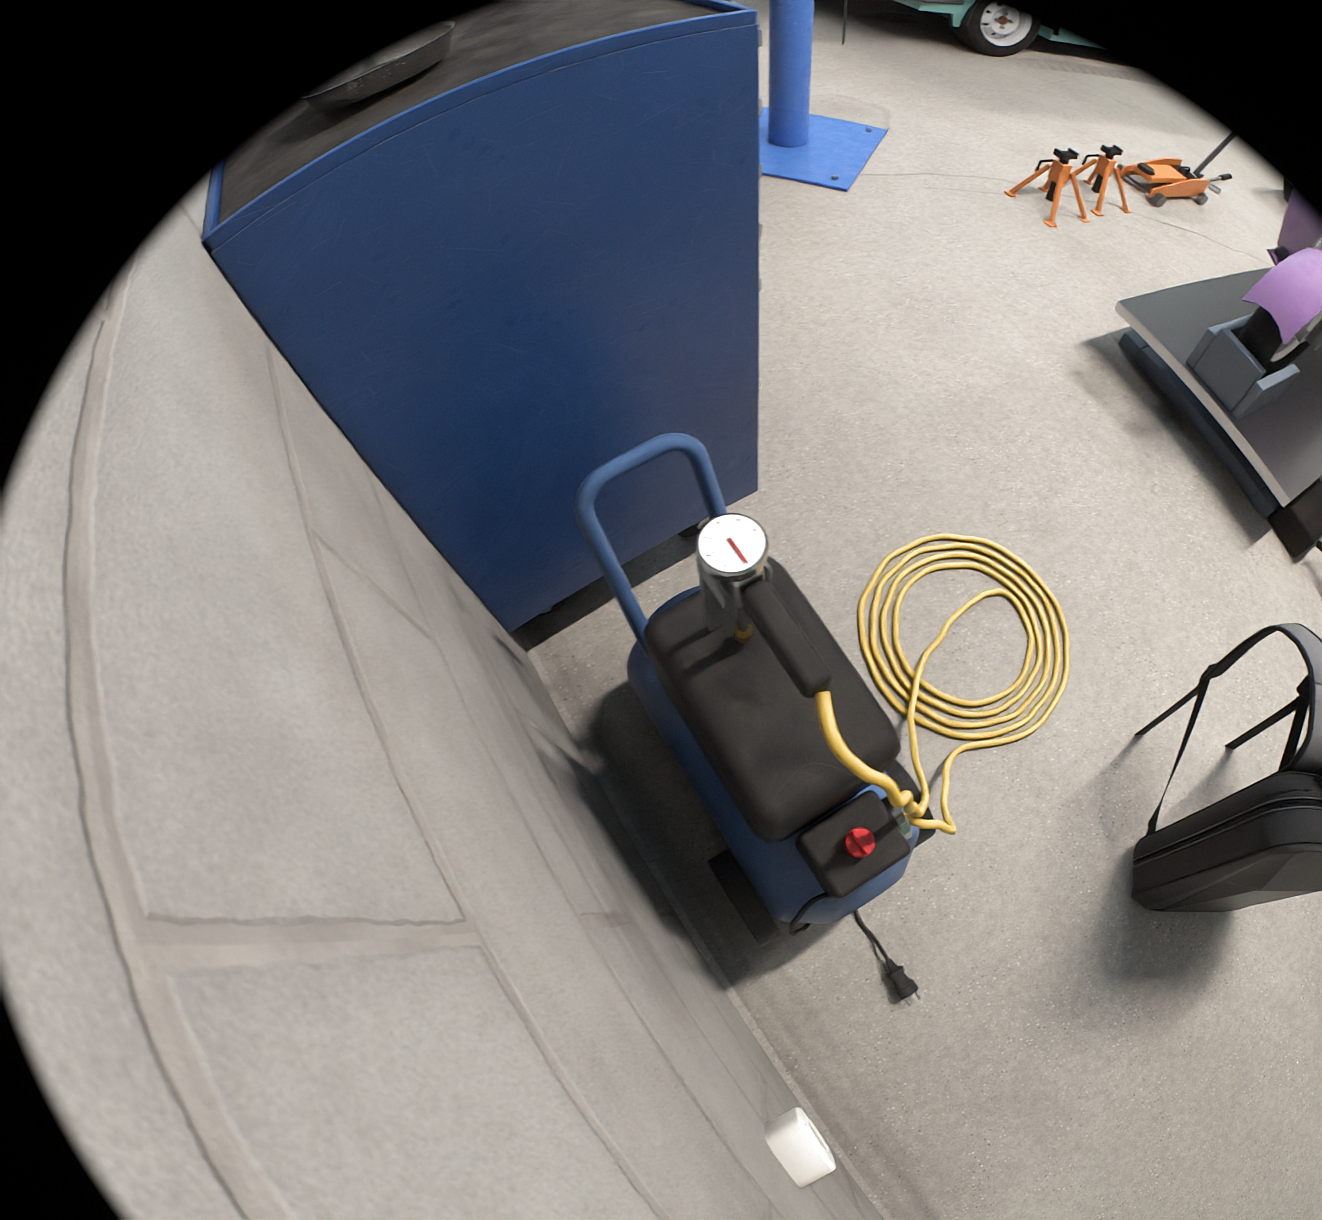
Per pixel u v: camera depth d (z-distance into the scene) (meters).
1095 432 1.312
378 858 0.246
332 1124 0.128
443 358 0.546
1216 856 0.828
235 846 0.155
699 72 0.367
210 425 0.241
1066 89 1.796
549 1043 0.301
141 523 0.159
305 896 0.180
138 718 0.131
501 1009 0.275
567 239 0.495
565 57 0.303
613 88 0.354
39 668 0.093
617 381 0.720
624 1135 0.307
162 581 0.165
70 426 0.117
